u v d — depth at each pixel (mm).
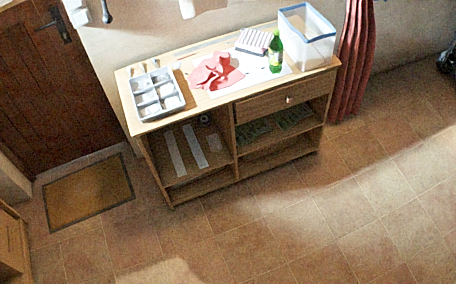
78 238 1979
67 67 1719
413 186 2013
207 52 1649
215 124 2009
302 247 1872
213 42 1686
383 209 1950
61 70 1725
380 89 2474
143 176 2198
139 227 2004
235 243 1916
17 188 2012
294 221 1963
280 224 1959
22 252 1829
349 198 2012
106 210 2074
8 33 1421
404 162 2114
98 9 1373
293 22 1744
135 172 2219
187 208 2056
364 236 1870
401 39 2339
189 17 1469
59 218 2048
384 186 2034
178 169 1857
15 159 2006
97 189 2152
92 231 2002
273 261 1841
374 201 1985
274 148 2101
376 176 2077
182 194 2023
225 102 1465
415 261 1748
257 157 2115
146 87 1544
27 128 1914
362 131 2274
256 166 2094
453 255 1731
